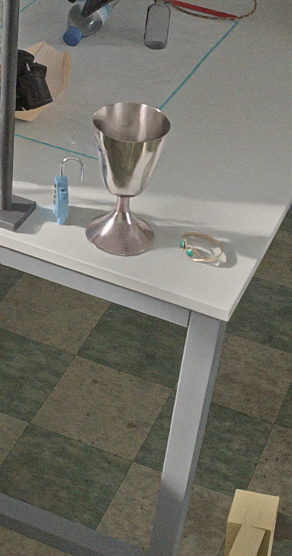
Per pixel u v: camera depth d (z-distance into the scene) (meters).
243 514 0.765
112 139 1.142
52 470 1.984
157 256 1.250
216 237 1.293
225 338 2.338
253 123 1.529
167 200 1.346
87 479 1.975
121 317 2.359
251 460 2.056
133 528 1.893
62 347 2.261
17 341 2.261
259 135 1.503
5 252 1.283
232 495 1.979
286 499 1.983
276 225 1.329
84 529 1.616
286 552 1.881
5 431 2.050
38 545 1.840
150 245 1.262
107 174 1.190
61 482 1.963
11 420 2.076
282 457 2.070
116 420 2.106
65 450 2.028
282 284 2.514
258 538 0.747
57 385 2.168
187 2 1.860
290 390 2.226
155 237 1.280
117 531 1.884
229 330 2.361
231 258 1.262
